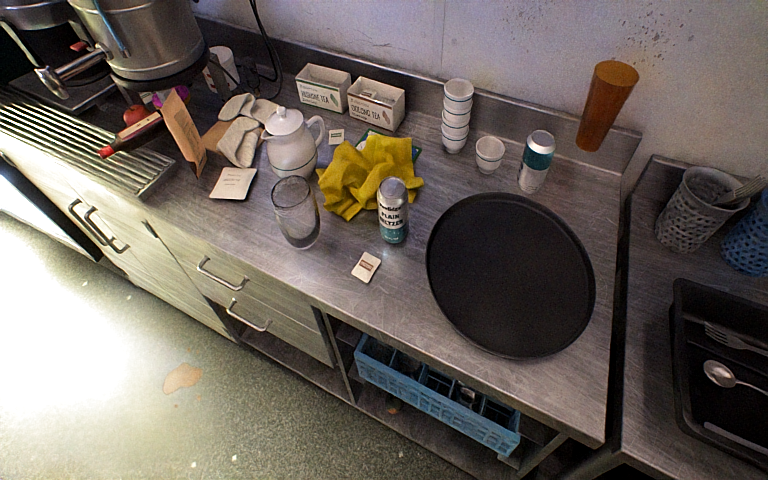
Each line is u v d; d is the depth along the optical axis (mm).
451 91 882
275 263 762
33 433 1448
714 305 690
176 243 977
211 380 1543
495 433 933
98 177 884
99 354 1618
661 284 767
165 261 1155
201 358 1598
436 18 883
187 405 1487
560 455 1131
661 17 698
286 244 789
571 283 718
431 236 773
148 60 871
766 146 760
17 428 1461
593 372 624
